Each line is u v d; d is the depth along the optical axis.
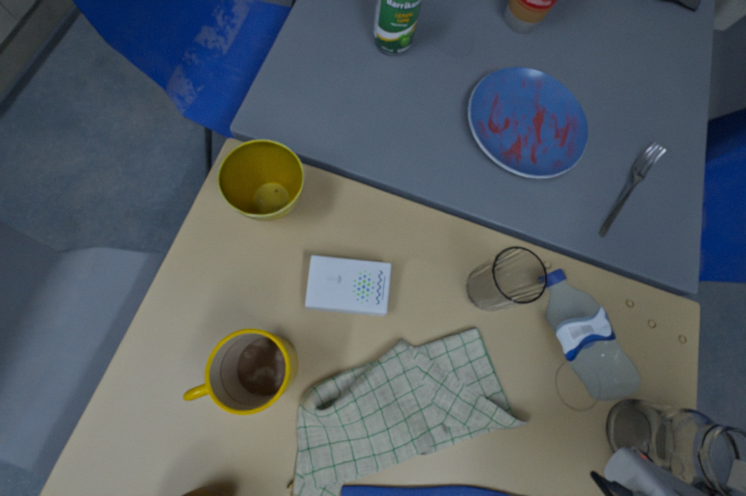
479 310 0.472
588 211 0.533
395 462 0.398
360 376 0.414
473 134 0.521
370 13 0.579
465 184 0.518
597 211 0.535
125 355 0.405
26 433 0.614
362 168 0.504
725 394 1.263
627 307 0.500
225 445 0.395
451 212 0.520
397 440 0.402
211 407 0.403
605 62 0.616
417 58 0.567
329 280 0.424
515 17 0.585
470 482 0.416
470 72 0.573
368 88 0.540
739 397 1.267
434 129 0.536
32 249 0.624
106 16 0.634
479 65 0.579
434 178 0.514
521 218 0.515
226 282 0.440
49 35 1.280
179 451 0.388
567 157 0.535
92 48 1.300
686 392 0.479
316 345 0.434
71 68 1.270
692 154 0.587
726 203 0.844
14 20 1.112
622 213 0.540
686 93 0.621
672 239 0.539
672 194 0.561
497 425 0.422
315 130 0.510
